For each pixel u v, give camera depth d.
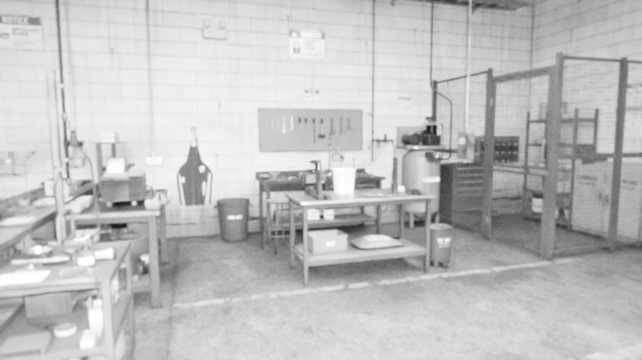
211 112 6.210
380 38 6.868
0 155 5.406
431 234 4.789
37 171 5.628
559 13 7.147
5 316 3.068
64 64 5.596
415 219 7.394
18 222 3.058
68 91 5.642
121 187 3.804
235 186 6.421
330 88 6.705
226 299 3.886
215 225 6.391
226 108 6.268
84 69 5.671
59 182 3.218
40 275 2.106
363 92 6.875
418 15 7.025
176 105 6.059
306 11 6.471
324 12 6.555
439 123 6.867
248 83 6.325
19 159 5.459
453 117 7.414
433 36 7.144
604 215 5.987
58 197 3.226
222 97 6.235
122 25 5.753
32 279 2.047
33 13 5.435
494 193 7.832
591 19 6.585
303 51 6.516
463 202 7.054
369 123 6.960
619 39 6.168
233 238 5.987
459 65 7.346
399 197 4.383
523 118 7.856
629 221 5.643
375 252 4.460
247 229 6.152
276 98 6.470
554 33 7.261
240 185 6.442
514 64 7.679
